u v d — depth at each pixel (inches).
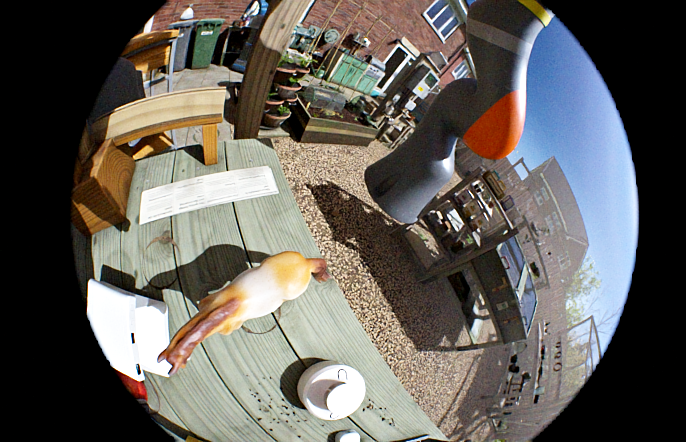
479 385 43.07
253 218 11.01
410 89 67.33
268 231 11.20
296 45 97.16
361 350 9.89
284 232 11.84
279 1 5.17
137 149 16.52
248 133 16.69
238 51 68.18
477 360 51.93
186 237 7.54
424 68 58.05
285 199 13.27
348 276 46.02
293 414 5.19
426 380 37.09
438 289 61.91
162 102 4.06
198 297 6.48
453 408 31.95
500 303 36.51
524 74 5.10
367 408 7.15
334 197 58.82
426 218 52.48
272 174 13.74
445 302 60.55
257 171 12.95
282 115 53.84
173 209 7.48
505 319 35.30
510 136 8.99
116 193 3.29
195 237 7.95
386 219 67.36
